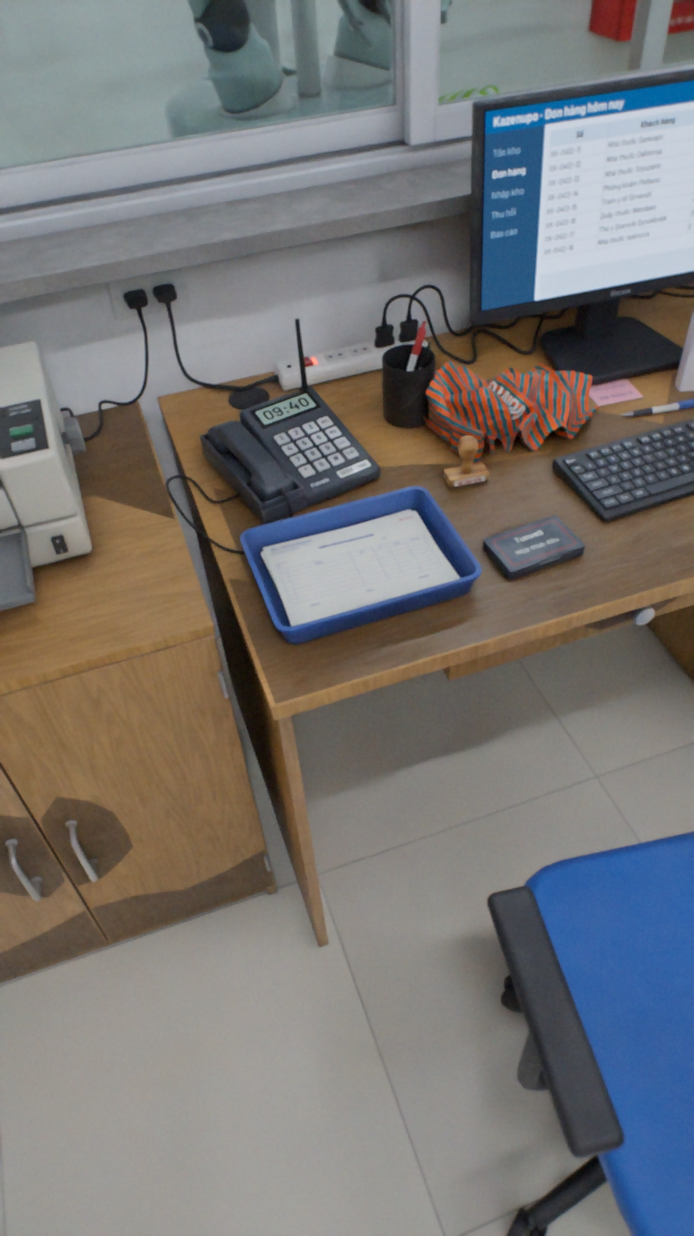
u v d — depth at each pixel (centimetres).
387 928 151.8
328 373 138.4
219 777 123.5
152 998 145.2
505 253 124.1
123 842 126.4
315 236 124.4
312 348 149.9
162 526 115.7
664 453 118.3
